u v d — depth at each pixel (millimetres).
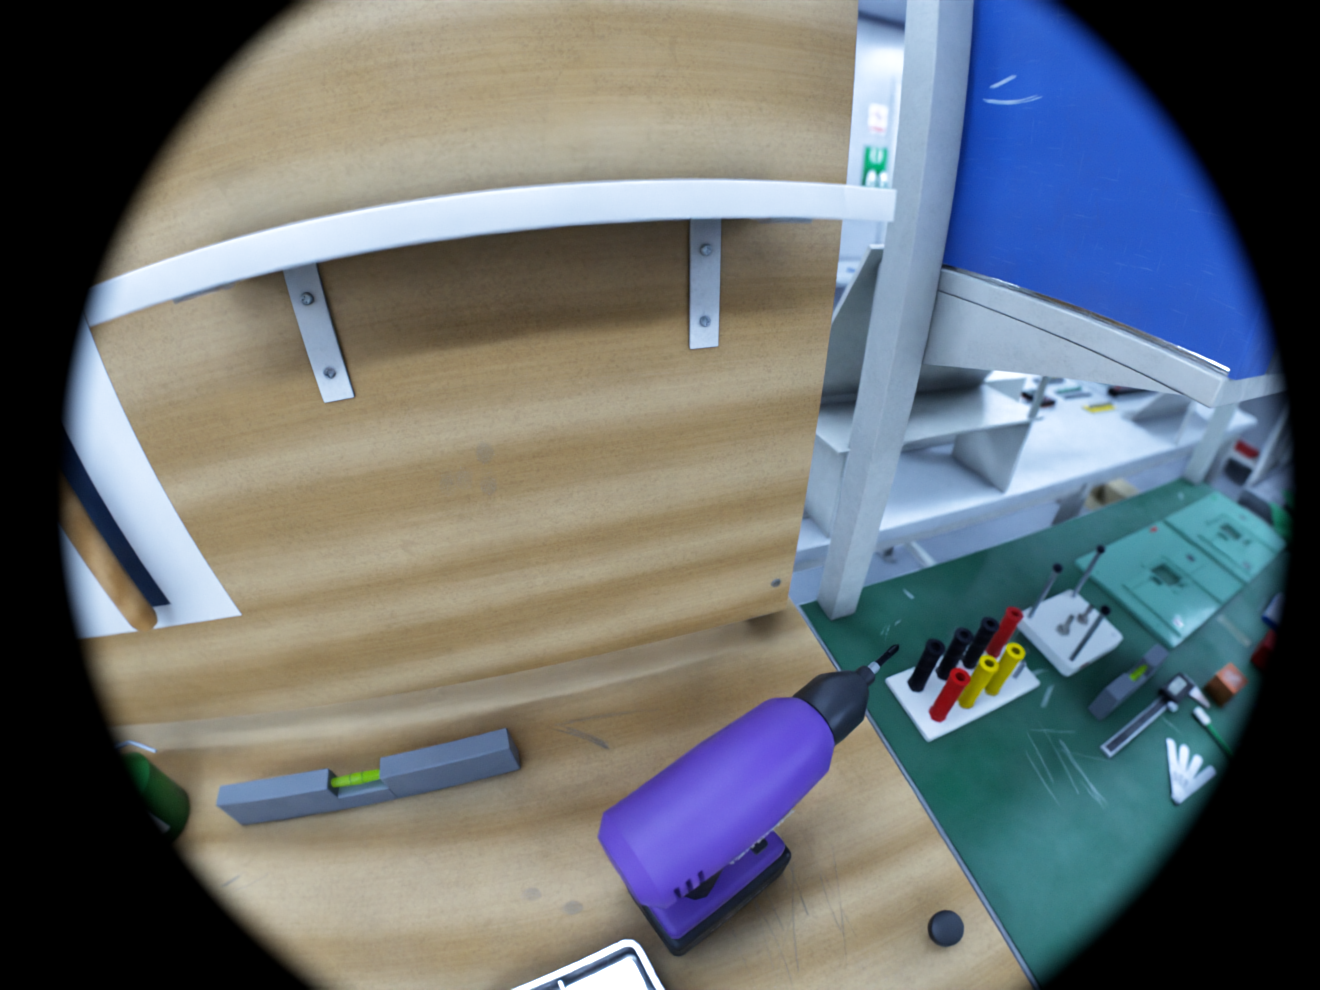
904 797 399
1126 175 232
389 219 155
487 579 417
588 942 309
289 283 250
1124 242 249
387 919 307
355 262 260
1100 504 1735
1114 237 254
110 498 268
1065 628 572
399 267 270
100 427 242
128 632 327
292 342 270
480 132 244
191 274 138
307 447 309
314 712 465
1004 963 267
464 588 415
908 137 351
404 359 301
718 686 512
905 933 302
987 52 292
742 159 293
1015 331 345
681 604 505
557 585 443
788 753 243
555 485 386
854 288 587
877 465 511
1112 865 342
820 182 314
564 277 305
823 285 359
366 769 418
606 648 510
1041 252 312
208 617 348
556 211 172
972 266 379
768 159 297
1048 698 517
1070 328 297
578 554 431
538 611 454
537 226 173
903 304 413
